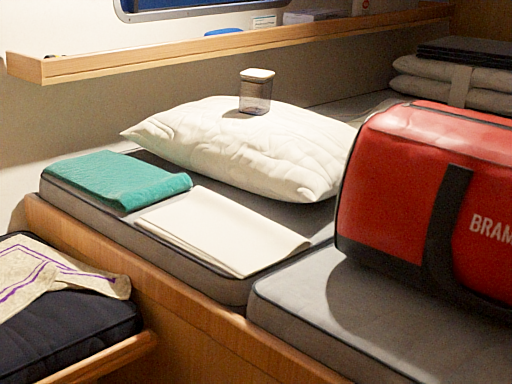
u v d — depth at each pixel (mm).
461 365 891
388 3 2408
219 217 1330
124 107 1816
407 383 887
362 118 1955
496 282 902
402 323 986
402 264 1029
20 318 1229
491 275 904
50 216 1541
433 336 952
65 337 1187
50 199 1577
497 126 967
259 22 1936
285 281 1111
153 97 1867
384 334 963
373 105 2135
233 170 1412
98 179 1501
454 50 2074
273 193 1348
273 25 1974
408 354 919
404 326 979
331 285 1093
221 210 1345
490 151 907
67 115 1714
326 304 1043
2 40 1572
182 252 1225
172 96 1905
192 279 1209
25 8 1589
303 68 2202
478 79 2017
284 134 1376
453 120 1004
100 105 1768
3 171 1633
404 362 906
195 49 1702
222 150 1435
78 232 1452
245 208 1329
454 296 941
